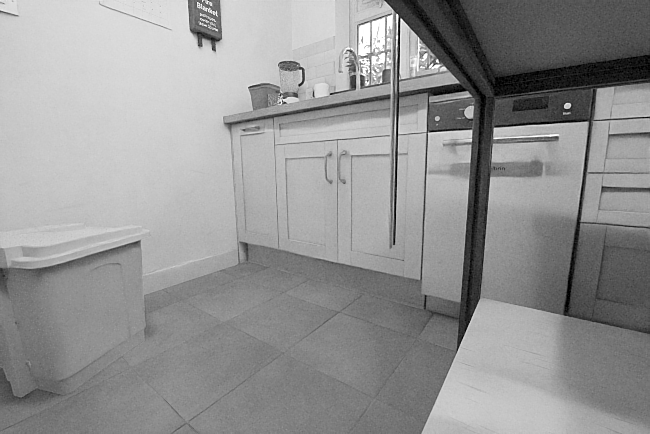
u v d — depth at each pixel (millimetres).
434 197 1042
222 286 1480
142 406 721
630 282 777
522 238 897
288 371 851
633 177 740
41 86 1034
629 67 546
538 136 789
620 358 530
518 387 469
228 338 1021
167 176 1441
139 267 951
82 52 1121
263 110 1459
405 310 1209
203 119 1569
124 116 1264
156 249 1428
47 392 761
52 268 690
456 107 953
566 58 550
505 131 884
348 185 1273
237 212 1777
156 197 1407
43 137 1053
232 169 1746
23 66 990
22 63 987
